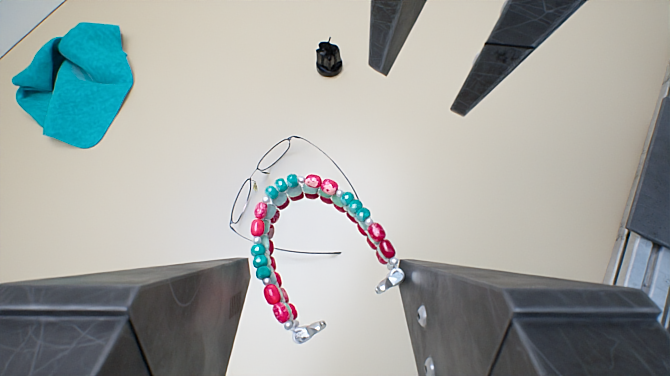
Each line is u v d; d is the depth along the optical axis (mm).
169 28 575
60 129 486
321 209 455
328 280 423
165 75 540
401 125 498
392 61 128
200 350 93
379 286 132
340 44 554
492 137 487
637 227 390
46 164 489
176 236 447
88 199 468
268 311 411
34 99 516
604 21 558
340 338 399
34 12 573
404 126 497
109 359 54
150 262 436
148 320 65
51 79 518
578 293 64
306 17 576
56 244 447
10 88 538
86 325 58
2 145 502
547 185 460
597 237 433
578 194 454
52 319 58
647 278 382
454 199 456
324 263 430
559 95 510
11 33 559
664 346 58
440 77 526
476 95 110
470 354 78
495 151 480
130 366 60
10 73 549
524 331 59
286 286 421
